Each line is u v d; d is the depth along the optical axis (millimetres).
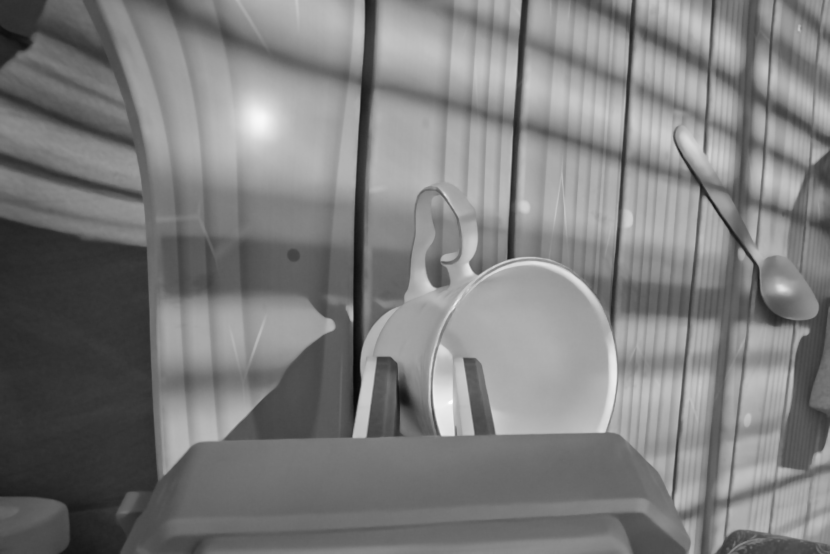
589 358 219
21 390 679
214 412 192
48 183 673
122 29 163
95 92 689
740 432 438
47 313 681
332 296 214
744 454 447
